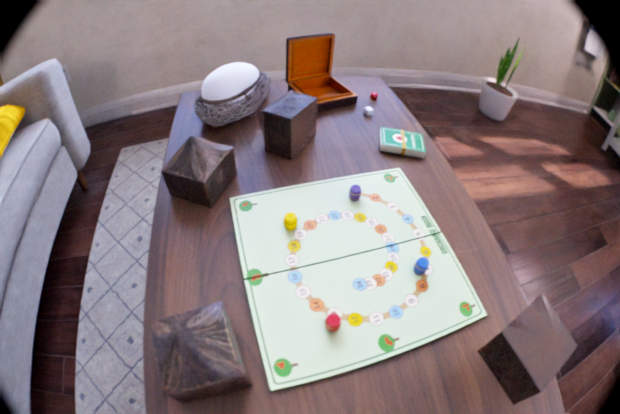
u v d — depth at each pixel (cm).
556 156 139.8
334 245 44.4
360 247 44.3
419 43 149.5
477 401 30.2
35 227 68.3
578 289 85.6
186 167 44.7
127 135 136.6
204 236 45.3
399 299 39.2
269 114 50.6
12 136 68.8
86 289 83.5
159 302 38.3
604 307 79.0
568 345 23.8
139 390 66.3
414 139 58.9
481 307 38.1
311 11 129.0
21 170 60.0
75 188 113.4
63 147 87.3
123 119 147.0
